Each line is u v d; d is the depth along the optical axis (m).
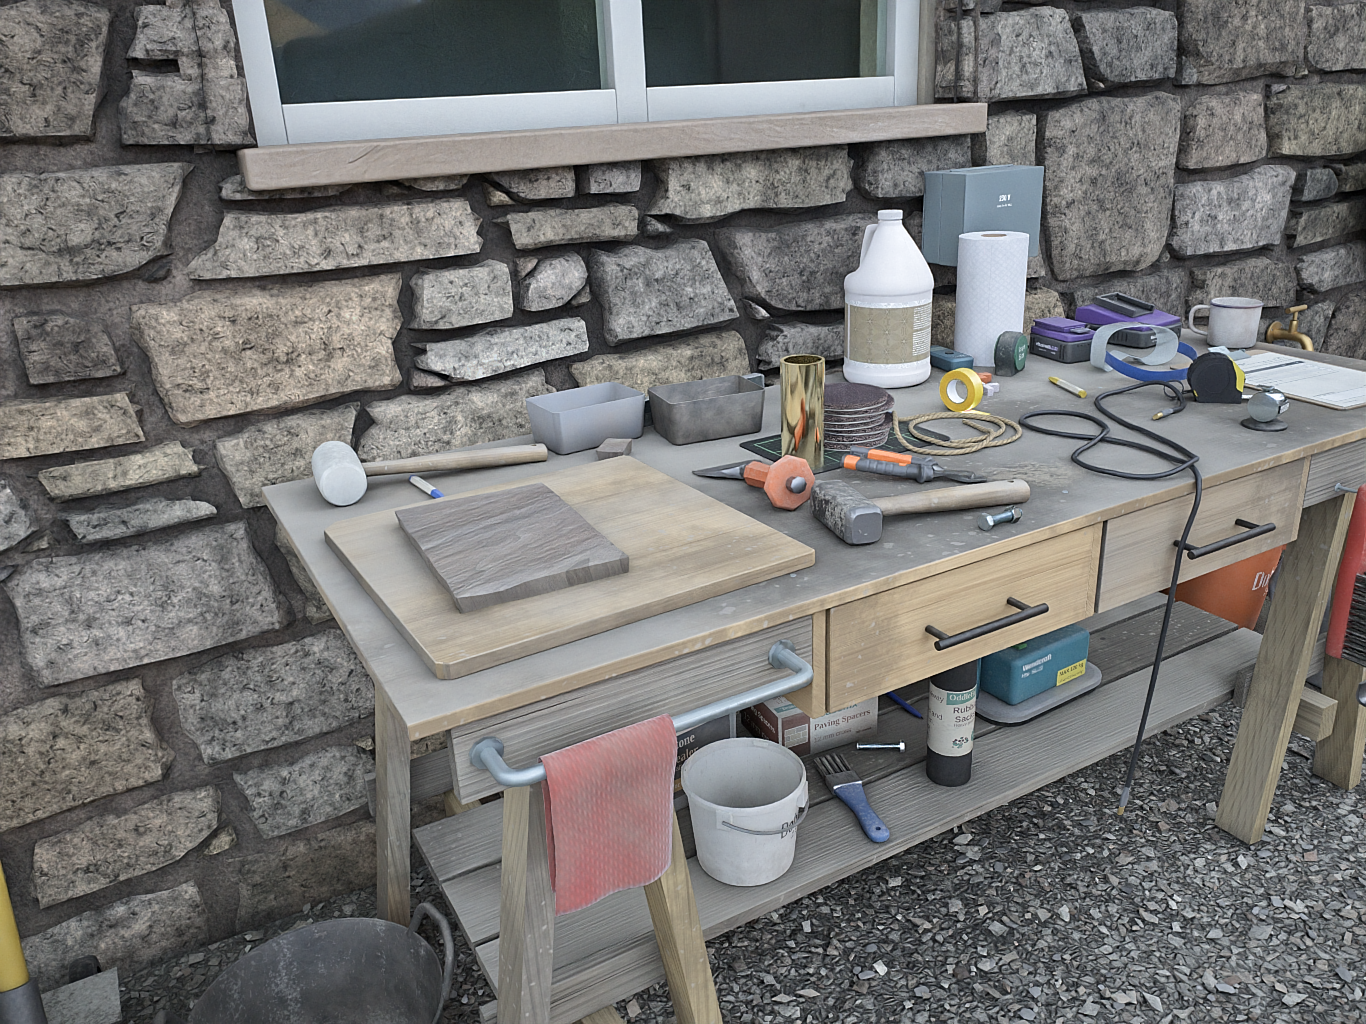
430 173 1.578
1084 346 1.976
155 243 1.459
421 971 1.530
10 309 1.416
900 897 1.834
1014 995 1.629
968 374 1.694
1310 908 1.763
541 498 1.332
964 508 1.322
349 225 1.579
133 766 1.672
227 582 1.641
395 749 1.625
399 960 1.556
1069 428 1.620
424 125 1.716
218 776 1.764
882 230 1.825
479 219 1.692
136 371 1.524
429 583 1.159
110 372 1.483
